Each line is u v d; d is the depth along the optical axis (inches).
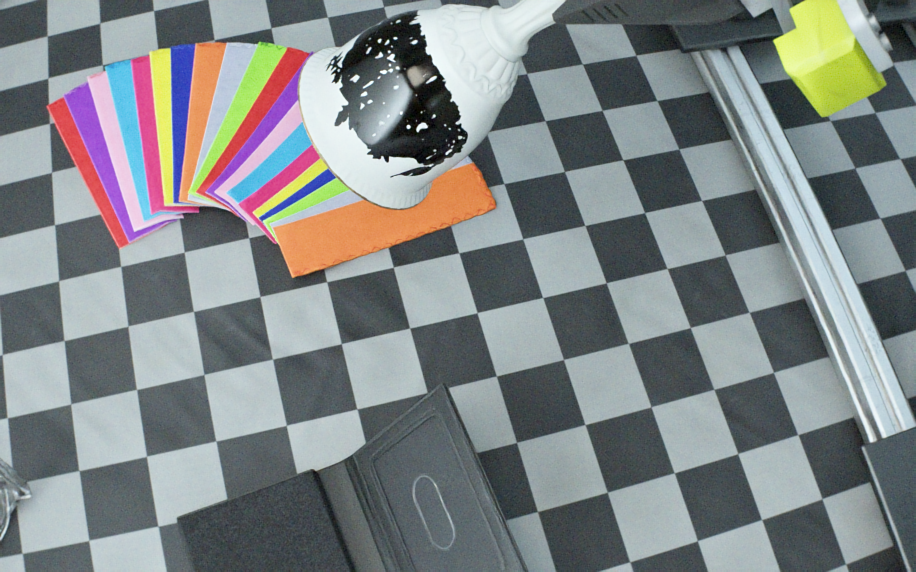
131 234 18.05
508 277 18.19
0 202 18.36
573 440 16.83
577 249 18.54
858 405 17.03
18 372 16.78
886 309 18.33
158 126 19.05
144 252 18.03
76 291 17.58
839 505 16.48
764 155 18.83
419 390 17.10
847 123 20.37
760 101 19.45
